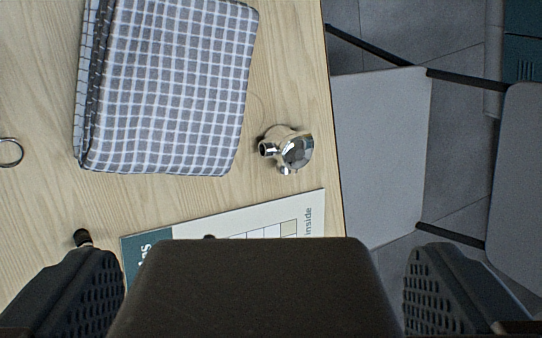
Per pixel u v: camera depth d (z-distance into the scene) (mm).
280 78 603
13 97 481
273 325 55
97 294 131
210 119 502
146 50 456
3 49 465
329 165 678
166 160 496
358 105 1020
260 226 653
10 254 527
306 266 68
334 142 670
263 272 66
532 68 1614
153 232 587
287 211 665
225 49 494
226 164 530
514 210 998
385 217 1156
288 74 607
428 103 1104
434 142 1814
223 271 67
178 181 586
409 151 1124
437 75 1057
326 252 71
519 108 939
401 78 1048
